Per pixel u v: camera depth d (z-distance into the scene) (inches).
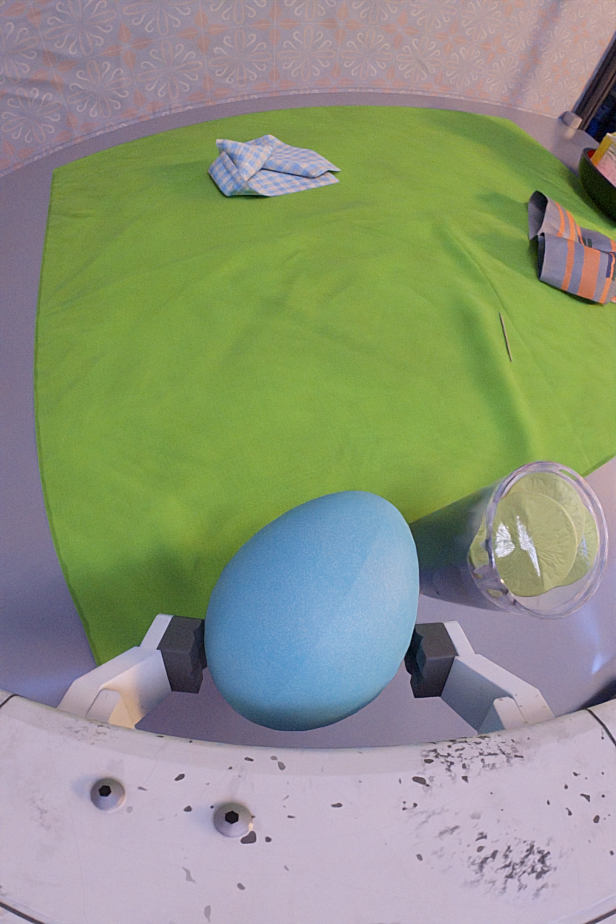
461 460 11.63
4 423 10.76
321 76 18.47
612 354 13.95
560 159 20.54
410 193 15.84
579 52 16.36
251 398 11.69
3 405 10.95
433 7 13.52
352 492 4.30
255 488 10.86
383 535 3.66
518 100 22.58
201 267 13.12
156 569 9.88
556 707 9.35
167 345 12.06
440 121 19.68
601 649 10.01
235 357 12.09
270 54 15.82
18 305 12.30
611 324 14.59
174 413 11.35
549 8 12.43
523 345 13.37
